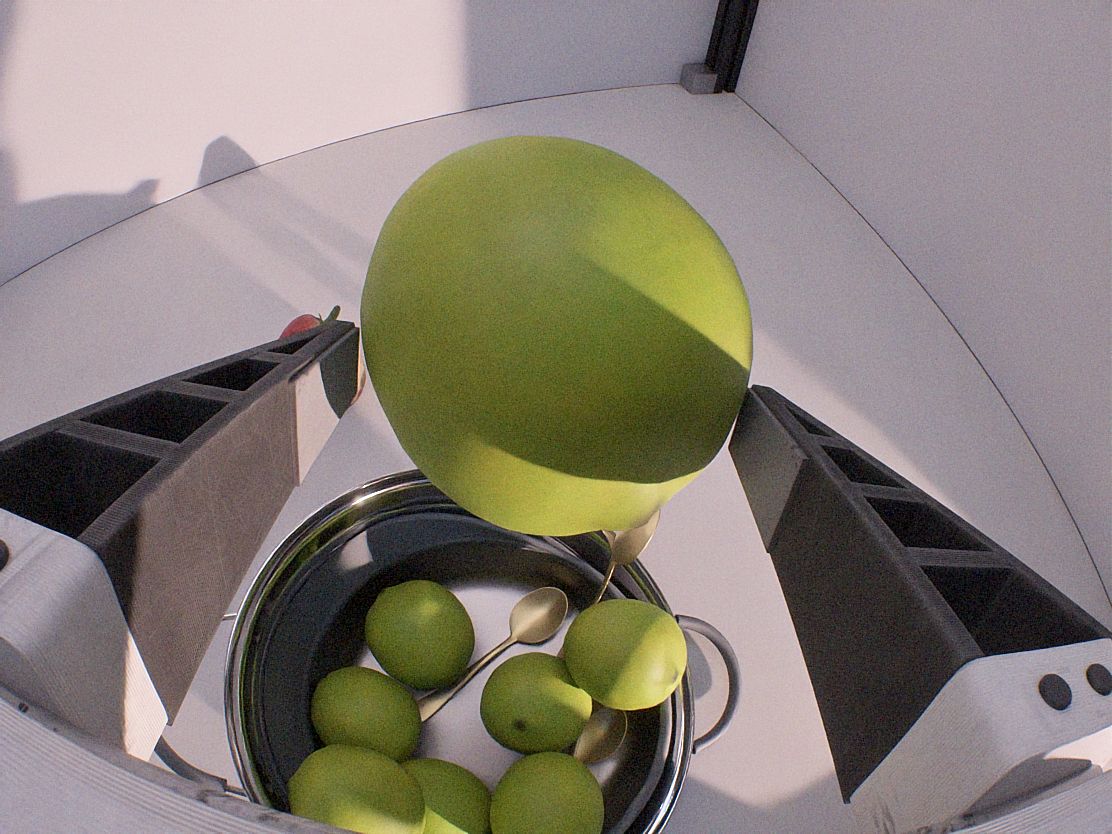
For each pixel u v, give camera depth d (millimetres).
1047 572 443
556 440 77
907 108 535
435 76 658
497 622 408
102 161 519
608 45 708
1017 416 533
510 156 82
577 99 752
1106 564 429
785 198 674
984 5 368
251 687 270
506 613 412
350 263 569
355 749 259
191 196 622
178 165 588
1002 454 510
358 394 491
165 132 542
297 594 320
